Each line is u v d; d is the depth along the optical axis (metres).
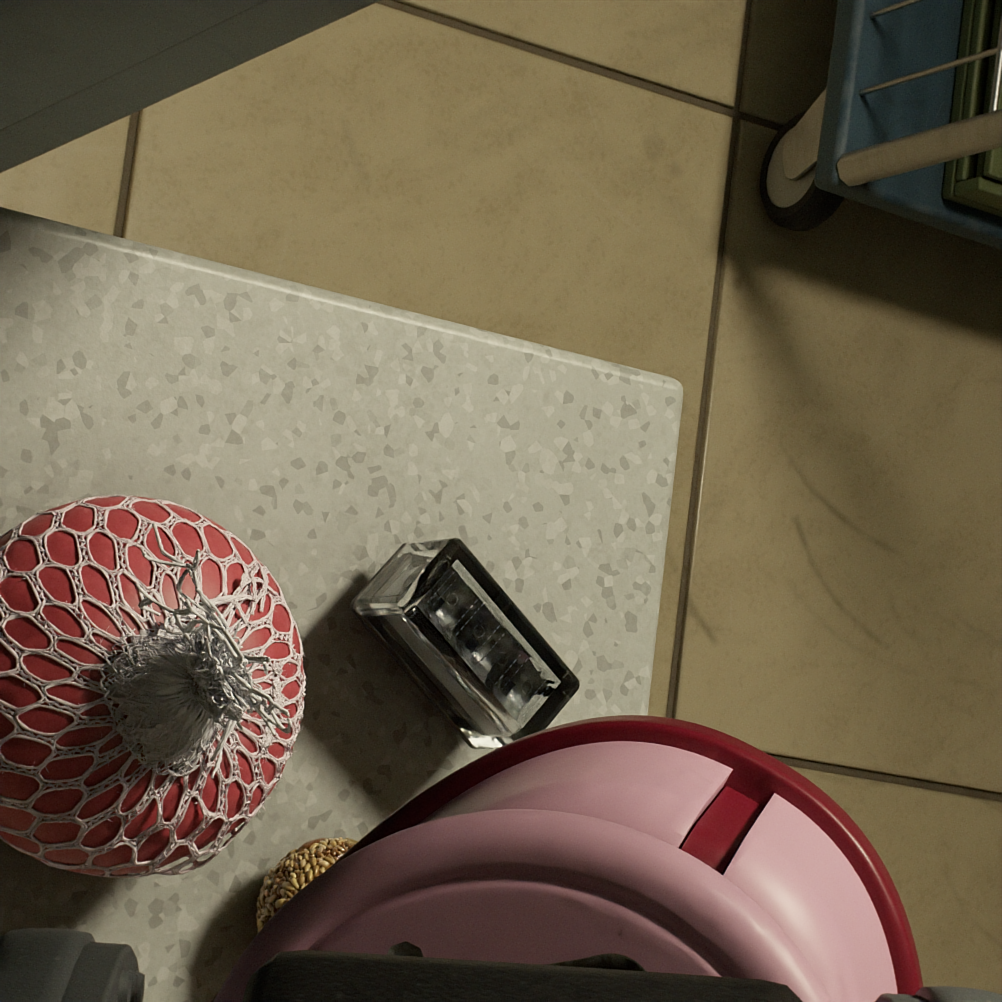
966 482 1.874
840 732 1.800
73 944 0.212
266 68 1.606
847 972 0.242
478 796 0.261
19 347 0.551
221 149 1.587
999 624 1.881
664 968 0.207
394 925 0.210
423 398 0.600
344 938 0.211
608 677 0.621
